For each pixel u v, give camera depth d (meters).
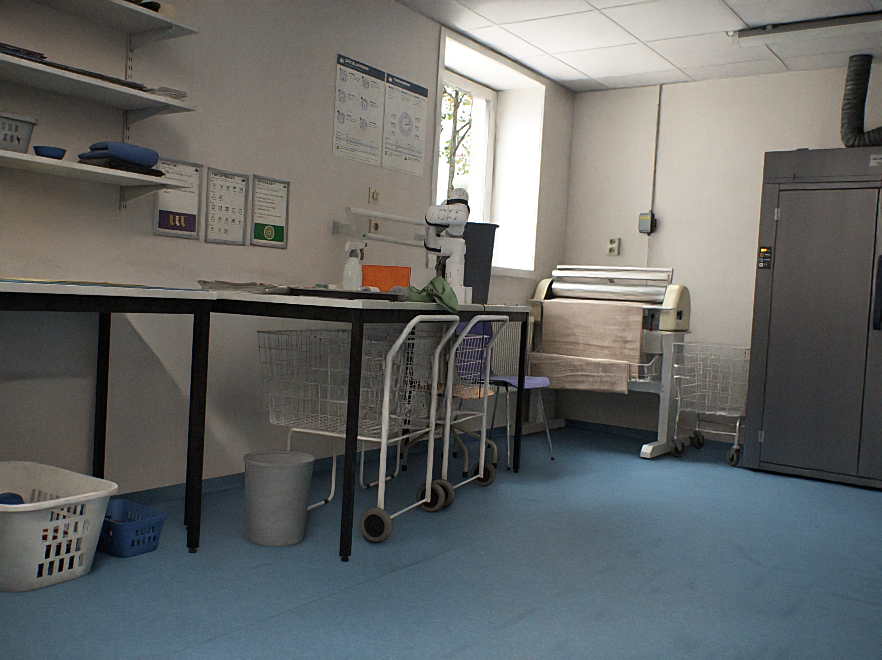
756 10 4.226
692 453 5.313
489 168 5.879
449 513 3.496
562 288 5.657
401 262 4.580
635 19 4.462
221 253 3.574
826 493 4.336
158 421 3.374
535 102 5.738
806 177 4.649
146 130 3.238
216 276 3.561
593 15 4.438
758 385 4.791
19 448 2.916
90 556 2.529
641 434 5.793
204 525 3.118
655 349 5.741
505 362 5.347
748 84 5.395
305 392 4.044
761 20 4.365
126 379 3.242
